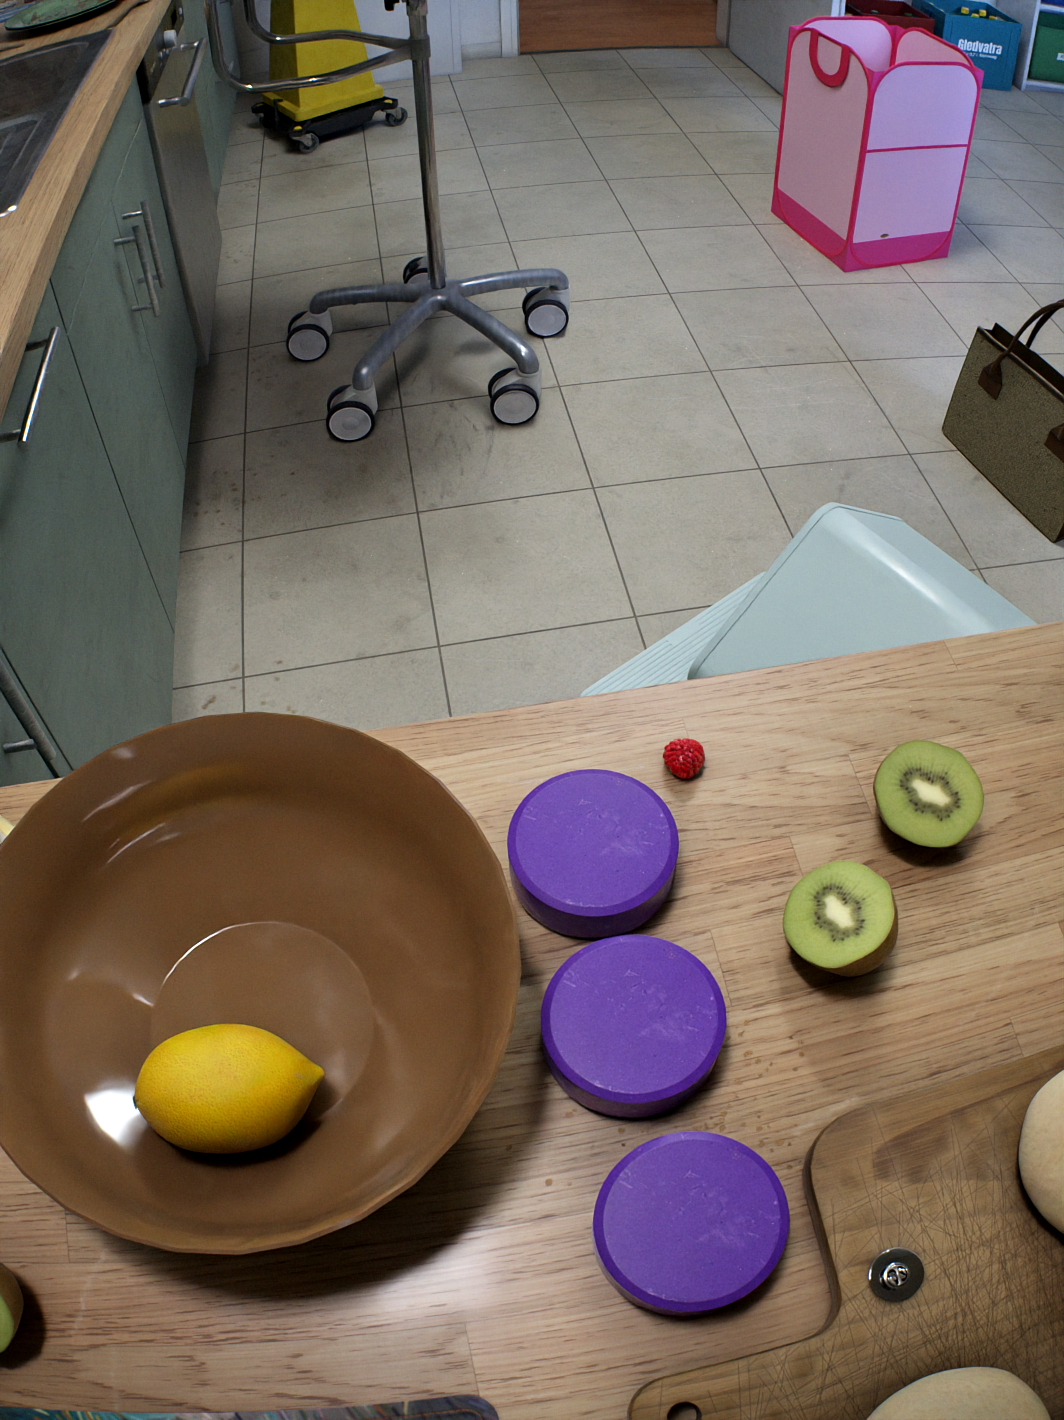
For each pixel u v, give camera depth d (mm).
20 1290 382
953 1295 387
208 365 2338
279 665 1797
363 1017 487
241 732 500
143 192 1656
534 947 517
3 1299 363
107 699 1223
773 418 2179
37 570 1024
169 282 1859
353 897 513
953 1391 328
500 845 551
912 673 615
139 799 502
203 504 2046
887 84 2135
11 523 957
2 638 904
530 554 1943
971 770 527
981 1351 369
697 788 570
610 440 2134
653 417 2179
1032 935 511
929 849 544
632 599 1875
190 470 2111
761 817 559
